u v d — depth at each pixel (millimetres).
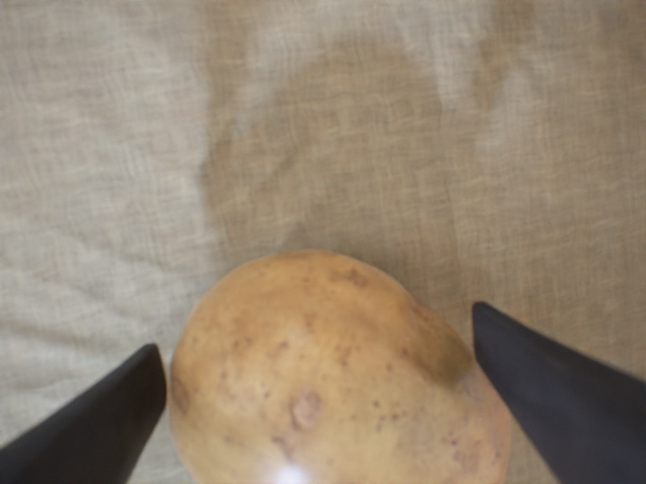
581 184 170
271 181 142
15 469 57
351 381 81
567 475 68
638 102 173
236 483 82
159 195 135
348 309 89
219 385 82
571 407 64
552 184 167
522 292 172
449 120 155
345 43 143
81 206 131
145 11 128
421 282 161
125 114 130
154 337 140
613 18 166
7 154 124
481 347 101
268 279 94
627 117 173
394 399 85
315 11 139
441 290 163
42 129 126
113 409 81
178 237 137
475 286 167
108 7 126
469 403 99
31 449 61
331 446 79
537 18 158
